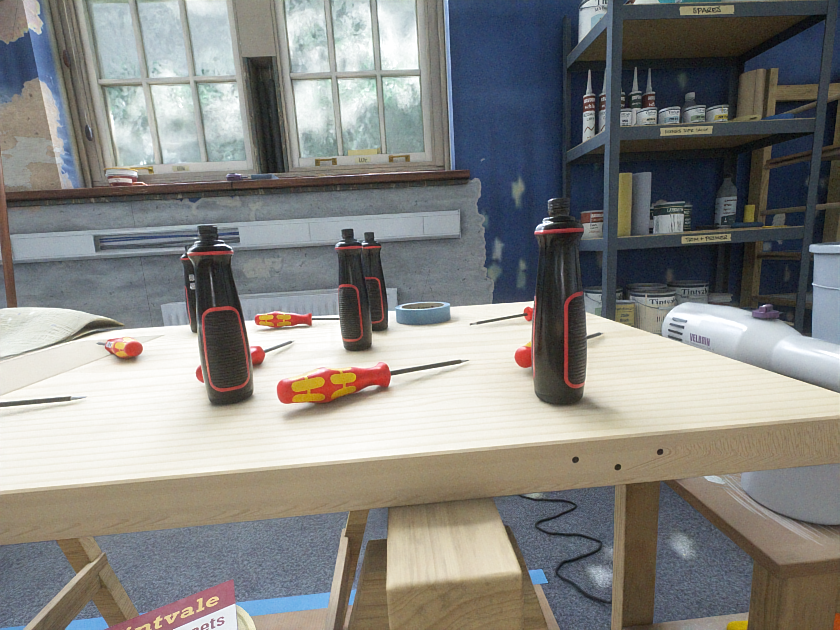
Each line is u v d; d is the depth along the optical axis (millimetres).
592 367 390
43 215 1698
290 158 1870
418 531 228
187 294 695
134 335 724
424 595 193
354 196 1773
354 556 890
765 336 488
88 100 1769
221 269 334
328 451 255
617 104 1372
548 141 1792
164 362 512
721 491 511
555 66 1741
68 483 236
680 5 1335
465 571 198
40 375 483
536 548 1161
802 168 1895
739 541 441
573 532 1216
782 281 1985
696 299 1743
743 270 1929
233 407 341
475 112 1749
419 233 1772
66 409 361
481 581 194
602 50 1624
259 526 1329
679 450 257
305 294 1730
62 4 1701
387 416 304
